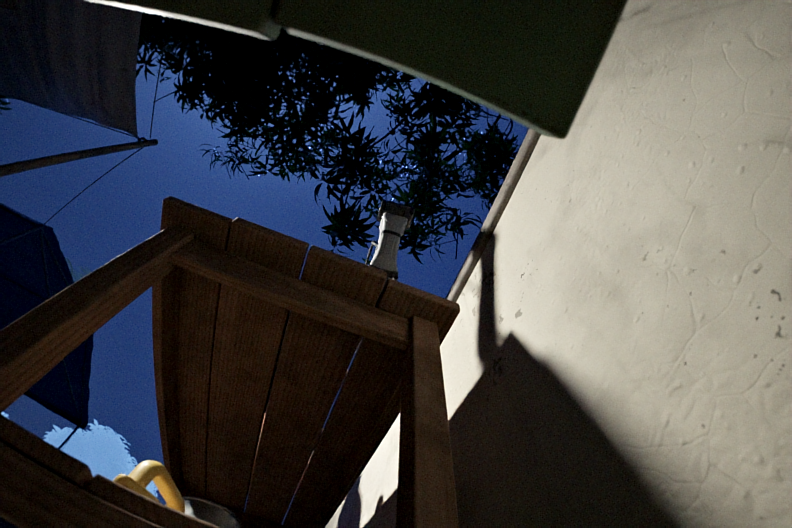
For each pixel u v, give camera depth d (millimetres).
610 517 243
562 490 315
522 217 690
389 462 938
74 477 194
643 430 254
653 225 328
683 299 262
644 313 306
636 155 385
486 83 168
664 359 262
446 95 3993
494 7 150
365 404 714
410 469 337
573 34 152
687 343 243
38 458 189
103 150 1900
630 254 353
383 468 968
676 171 309
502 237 761
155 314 559
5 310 3592
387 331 553
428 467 337
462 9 152
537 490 351
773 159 196
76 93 1901
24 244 2849
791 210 176
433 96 4010
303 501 927
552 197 588
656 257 312
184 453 868
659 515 201
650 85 380
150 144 2389
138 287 432
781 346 163
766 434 152
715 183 254
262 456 831
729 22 253
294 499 927
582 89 165
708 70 280
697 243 263
